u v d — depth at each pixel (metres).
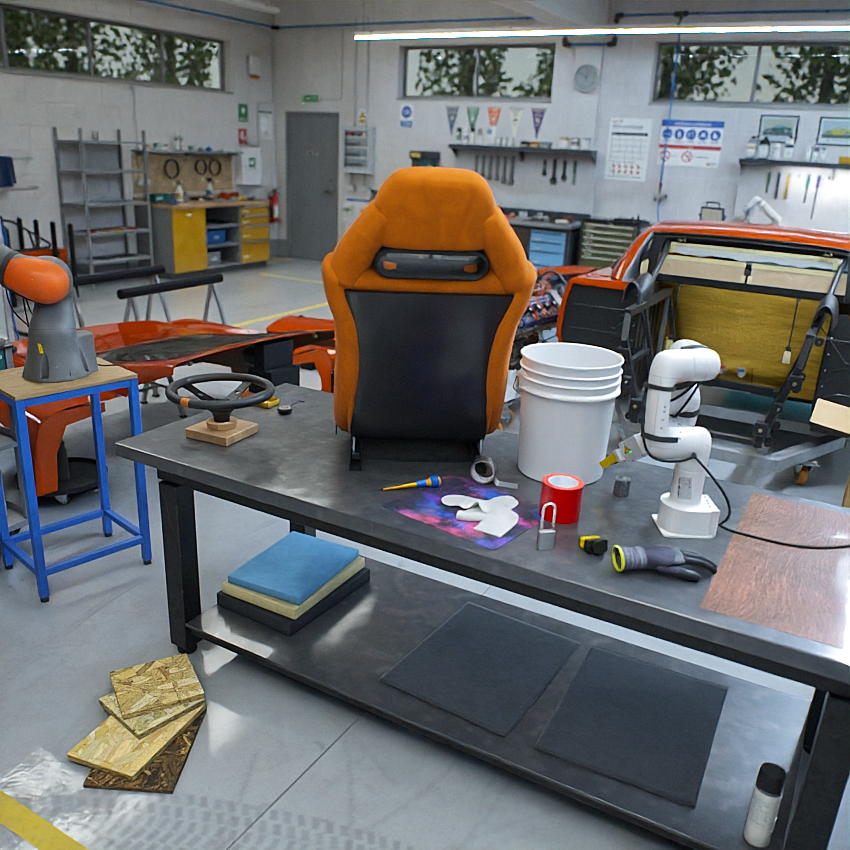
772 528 2.157
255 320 7.914
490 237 1.993
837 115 8.272
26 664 2.684
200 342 5.586
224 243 10.664
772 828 1.900
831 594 1.836
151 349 5.090
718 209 7.211
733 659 1.780
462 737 2.249
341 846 2.046
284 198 12.087
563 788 2.124
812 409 4.253
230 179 11.224
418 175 1.890
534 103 9.828
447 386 2.324
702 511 2.064
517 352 5.235
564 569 1.901
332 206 11.699
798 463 4.301
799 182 8.539
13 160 8.417
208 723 2.458
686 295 4.875
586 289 4.703
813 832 1.778
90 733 2.348
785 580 1.890
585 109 9.482
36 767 2.248
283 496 2.236
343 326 2.161
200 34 10.243
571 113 9.576
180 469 2.423
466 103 10.259
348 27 10.793
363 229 1.972
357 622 2.770
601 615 1.919
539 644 2.682
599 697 2.433
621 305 4.625
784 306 4.613
